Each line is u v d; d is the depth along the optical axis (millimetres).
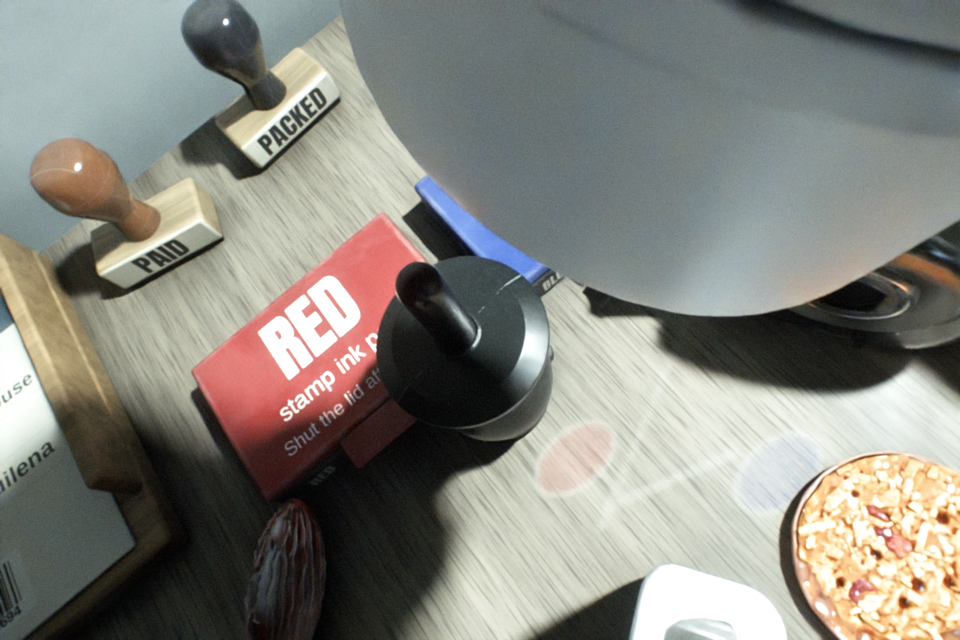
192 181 295
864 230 52
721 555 210
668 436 228
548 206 62
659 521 218
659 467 225
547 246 69
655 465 225
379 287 252
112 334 299
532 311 179
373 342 243
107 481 236
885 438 212
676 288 67
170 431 273
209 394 251
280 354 251
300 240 294
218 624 239
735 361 232
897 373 218
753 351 232
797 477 214
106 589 241
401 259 254
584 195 58
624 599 212
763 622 132
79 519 252
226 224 308
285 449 236
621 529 220
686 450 225
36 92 297
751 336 234
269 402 244
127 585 247
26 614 243
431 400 175
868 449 212
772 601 202
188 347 287
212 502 257
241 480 258
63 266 322
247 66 270
